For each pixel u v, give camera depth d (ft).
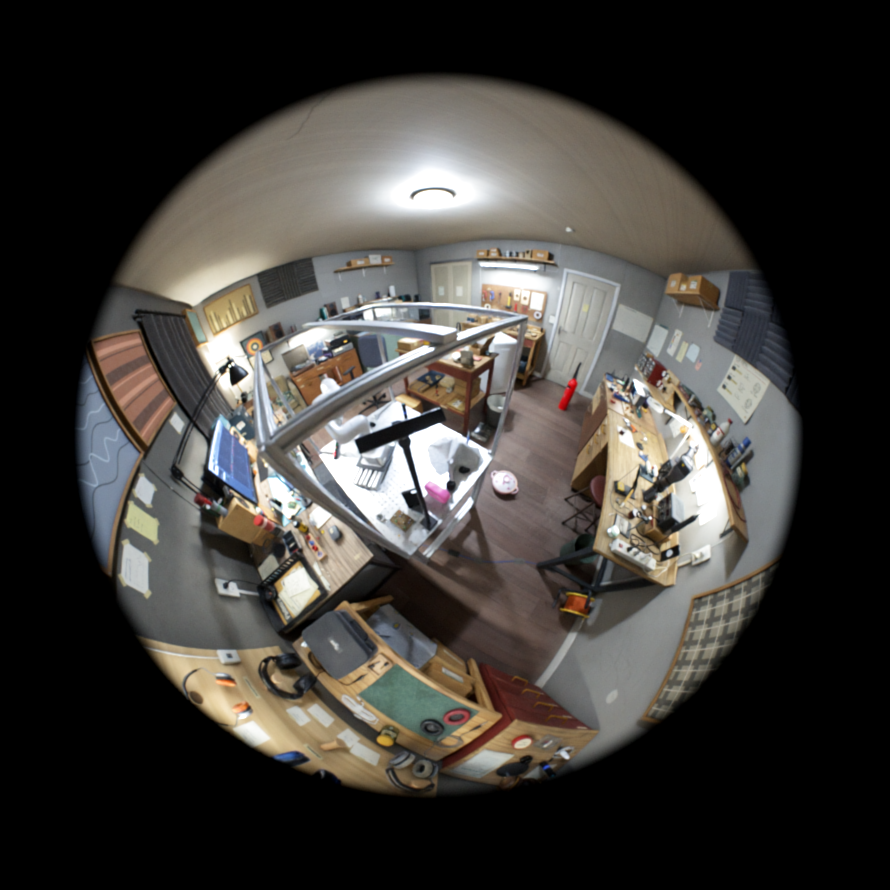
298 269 5.385
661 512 1.501
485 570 3.795
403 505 2.630
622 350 6.013
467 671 1.977
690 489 1.400
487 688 1.182
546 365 9.673
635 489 2.123
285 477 0.465
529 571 3.624
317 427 0.503
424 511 1.999
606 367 7.144
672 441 2.428
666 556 1.157
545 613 2.768
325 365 8.441
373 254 7.786
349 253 6.770
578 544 3.709
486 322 9.116
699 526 0.851
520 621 2.755
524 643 2.320
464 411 6.651
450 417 7.884
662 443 2.789
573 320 7.036
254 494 2.331
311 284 6.372
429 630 2.799
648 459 2.691
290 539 2.179
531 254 5.824
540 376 10.332
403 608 3.185
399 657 1.209
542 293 7.133
